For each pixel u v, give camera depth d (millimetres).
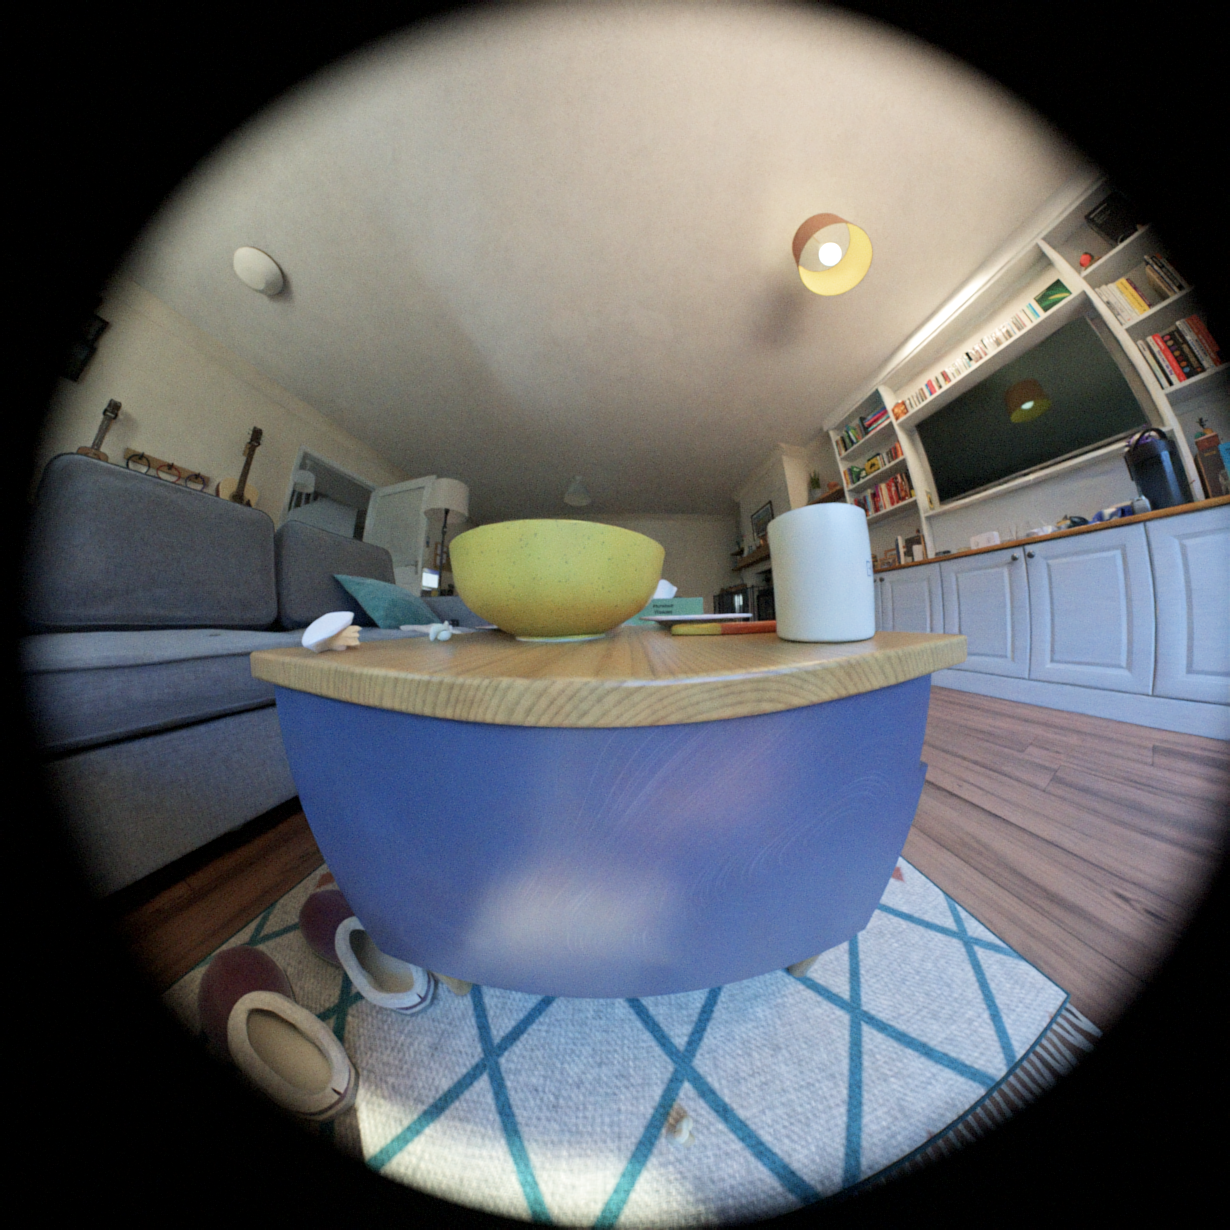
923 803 326
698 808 101
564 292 906
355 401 1162
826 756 108
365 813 85
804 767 106
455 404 1615
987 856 147
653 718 91
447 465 2471
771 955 97
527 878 92
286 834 166
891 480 1412
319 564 585
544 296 909
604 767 100
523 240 564
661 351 1408
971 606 775
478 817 93
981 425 695
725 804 102
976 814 230
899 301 661
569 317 1082
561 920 91
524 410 1892
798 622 161
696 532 4833
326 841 77
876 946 118
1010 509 665
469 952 80
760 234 557
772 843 103
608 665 115
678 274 834
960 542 1003
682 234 608
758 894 100
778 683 95
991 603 672
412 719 93
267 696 195
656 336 1278
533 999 104
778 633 186
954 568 861
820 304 871
